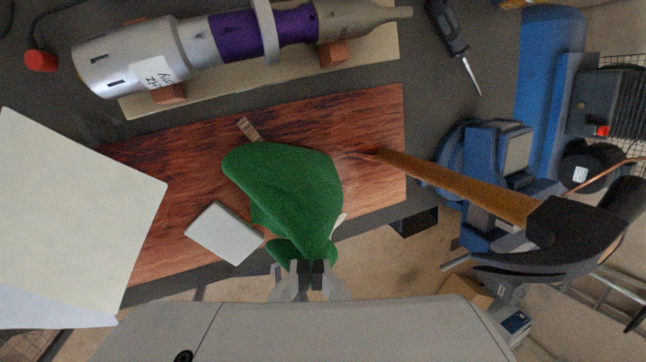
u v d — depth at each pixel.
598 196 1.269
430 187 0.408
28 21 0.169
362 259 1.614
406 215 0.414
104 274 0.277
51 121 0.206
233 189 0.294
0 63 0.171
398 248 1.693
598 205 0.114
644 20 0.829
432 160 0.379
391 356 0.084
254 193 0.204
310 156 0.270
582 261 0.096
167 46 0.156
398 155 0.291
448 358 0.082
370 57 0.280
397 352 0.085
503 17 0.330
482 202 0.170
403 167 0.271
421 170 0.241
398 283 1.857
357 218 0.380
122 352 0.076
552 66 0.763
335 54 0.224
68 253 0.251
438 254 1.890
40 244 0.235
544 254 0.108
